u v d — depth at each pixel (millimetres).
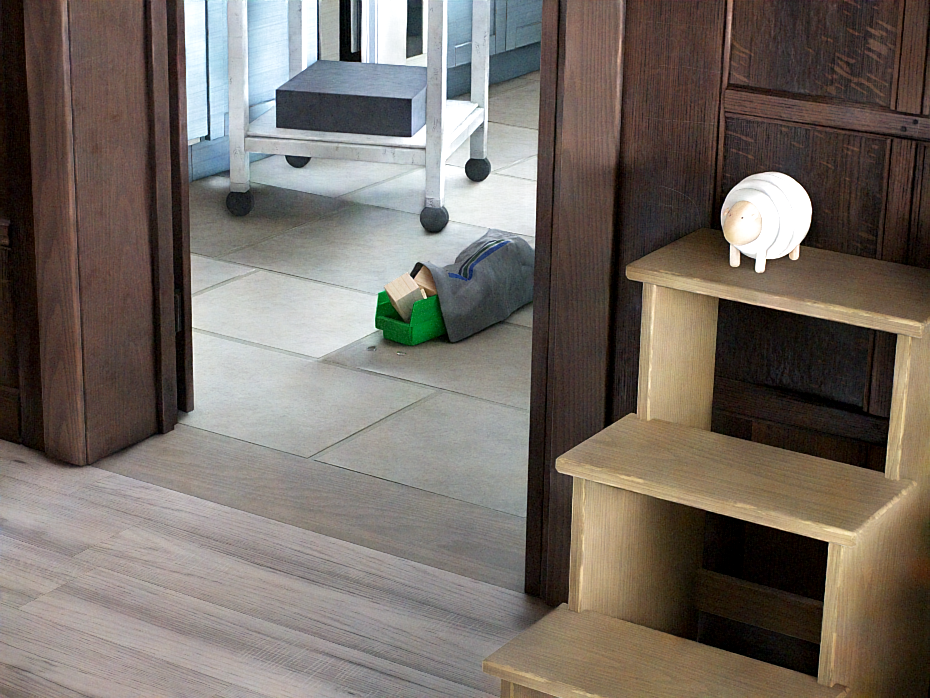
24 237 3887
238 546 3634
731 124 3064
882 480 2797
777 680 2748
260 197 5707
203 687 3167
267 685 3177
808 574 3194
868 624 2807
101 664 3229
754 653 3271
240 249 5264
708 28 3030
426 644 3309
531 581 3467
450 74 6828
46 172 3793
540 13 7104
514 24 6960
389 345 4612
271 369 4459
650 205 3159
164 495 3831
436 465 3986
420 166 6046
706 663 2789
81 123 3758
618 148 3155
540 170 3247
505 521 3750
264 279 5035
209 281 5012
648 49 3091
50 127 3758
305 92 5460
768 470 2822
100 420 3958
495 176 5955
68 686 3163
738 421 3188
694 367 3076
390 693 3160
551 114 3209
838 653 2731
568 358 3294
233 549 3622
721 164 3083
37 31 3714
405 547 3641
